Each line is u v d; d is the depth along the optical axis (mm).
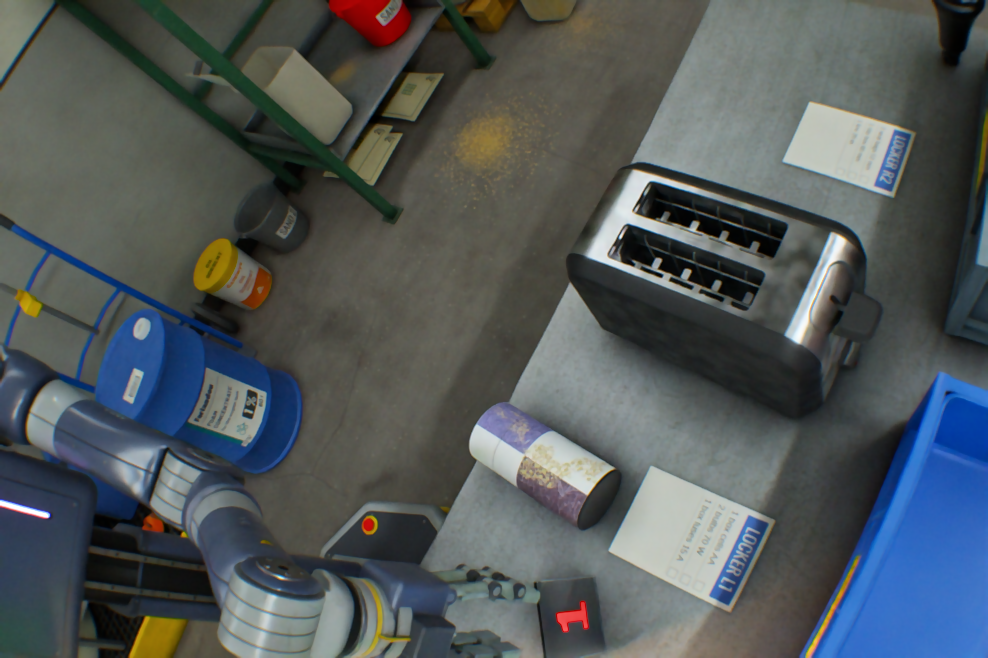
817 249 479
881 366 574
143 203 2157
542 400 747
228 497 544
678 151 791
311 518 1922
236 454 1934
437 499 1739
